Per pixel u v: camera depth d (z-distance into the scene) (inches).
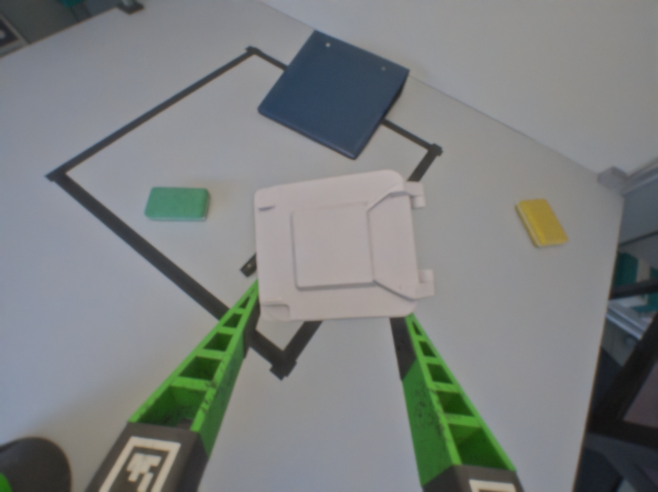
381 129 25.47
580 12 18.61
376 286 4.54
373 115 23.74
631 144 22.41
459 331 17.82
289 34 31.03
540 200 21.91
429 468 3.50
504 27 21.73
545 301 19.31
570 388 16.85
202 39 29.19
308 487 13.64
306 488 13.62
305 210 4.79
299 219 4.75
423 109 27.31
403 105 27.29
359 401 15.54
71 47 26.82
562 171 25.28
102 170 20.77
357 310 4.58
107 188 20.12
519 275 20.04
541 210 21.45
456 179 23.60
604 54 19.44
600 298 19.81
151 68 26.41
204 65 27.29
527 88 23.95
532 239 21.22
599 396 38.50
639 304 44.60
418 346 4.62
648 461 17.39
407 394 4.56
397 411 15.49
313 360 16.28
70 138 21.84
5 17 51.07
